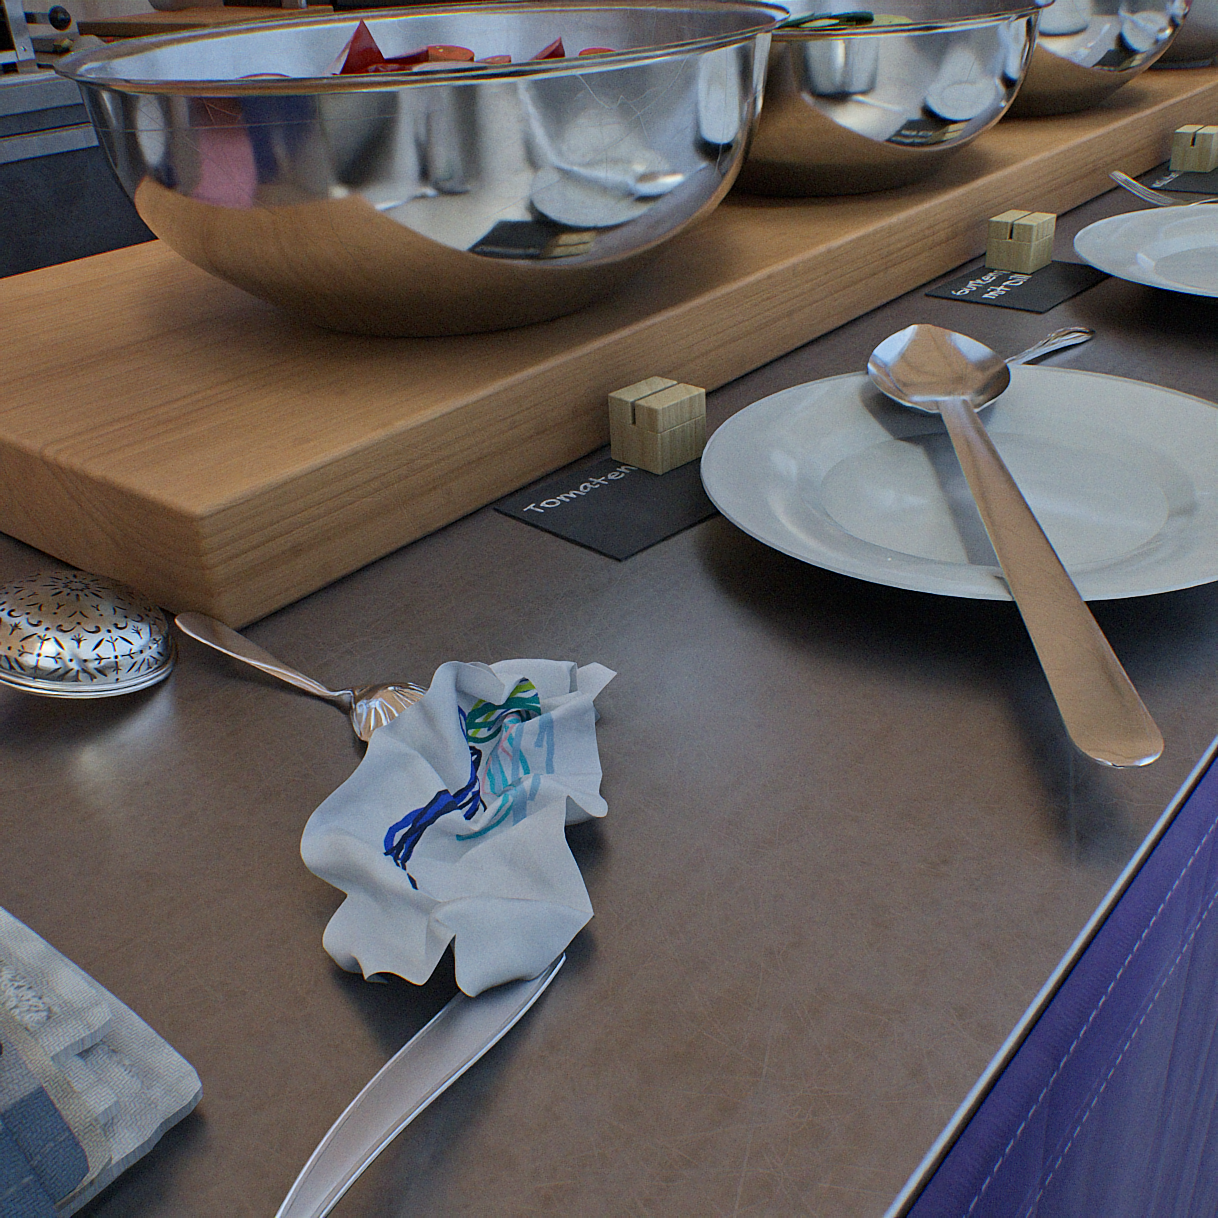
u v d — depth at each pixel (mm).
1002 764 362
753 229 723
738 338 642
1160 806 342
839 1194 247
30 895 336
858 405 571
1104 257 755
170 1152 264
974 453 489
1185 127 1025
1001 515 446
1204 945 388
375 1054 283
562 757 365
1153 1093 386
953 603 443
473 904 291
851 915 313
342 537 476
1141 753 332
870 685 401
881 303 748
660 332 592
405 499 495
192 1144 265
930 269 783
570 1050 281
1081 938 303
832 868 328
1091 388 566
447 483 511
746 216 752
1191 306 721
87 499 470
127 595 427
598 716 375
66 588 417
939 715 385
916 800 350
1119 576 419
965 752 368
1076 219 911
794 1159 254
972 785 355
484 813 337
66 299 670
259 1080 279
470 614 455
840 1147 256
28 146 2000
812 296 686
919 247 765
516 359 542
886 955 301
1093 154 933
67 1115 246
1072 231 882
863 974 296
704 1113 265
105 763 387
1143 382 561
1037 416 558
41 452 481
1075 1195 332
